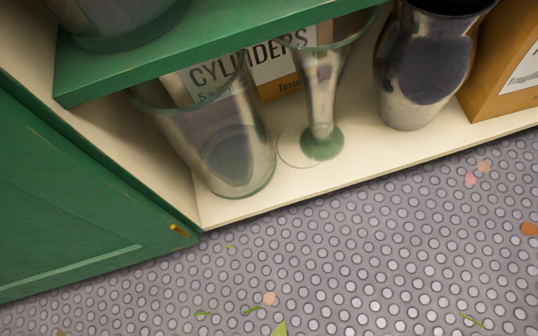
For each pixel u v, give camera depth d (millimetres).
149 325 659
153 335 650
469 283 597
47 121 278
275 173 617
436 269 616
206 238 712
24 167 290
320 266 651
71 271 554
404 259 632
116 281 706
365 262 641
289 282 649
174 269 696
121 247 539
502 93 519
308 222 690
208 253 698
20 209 362
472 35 410
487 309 574
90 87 275
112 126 375
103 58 281
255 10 274
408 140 600
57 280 576
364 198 692
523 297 572
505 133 583
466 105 590
